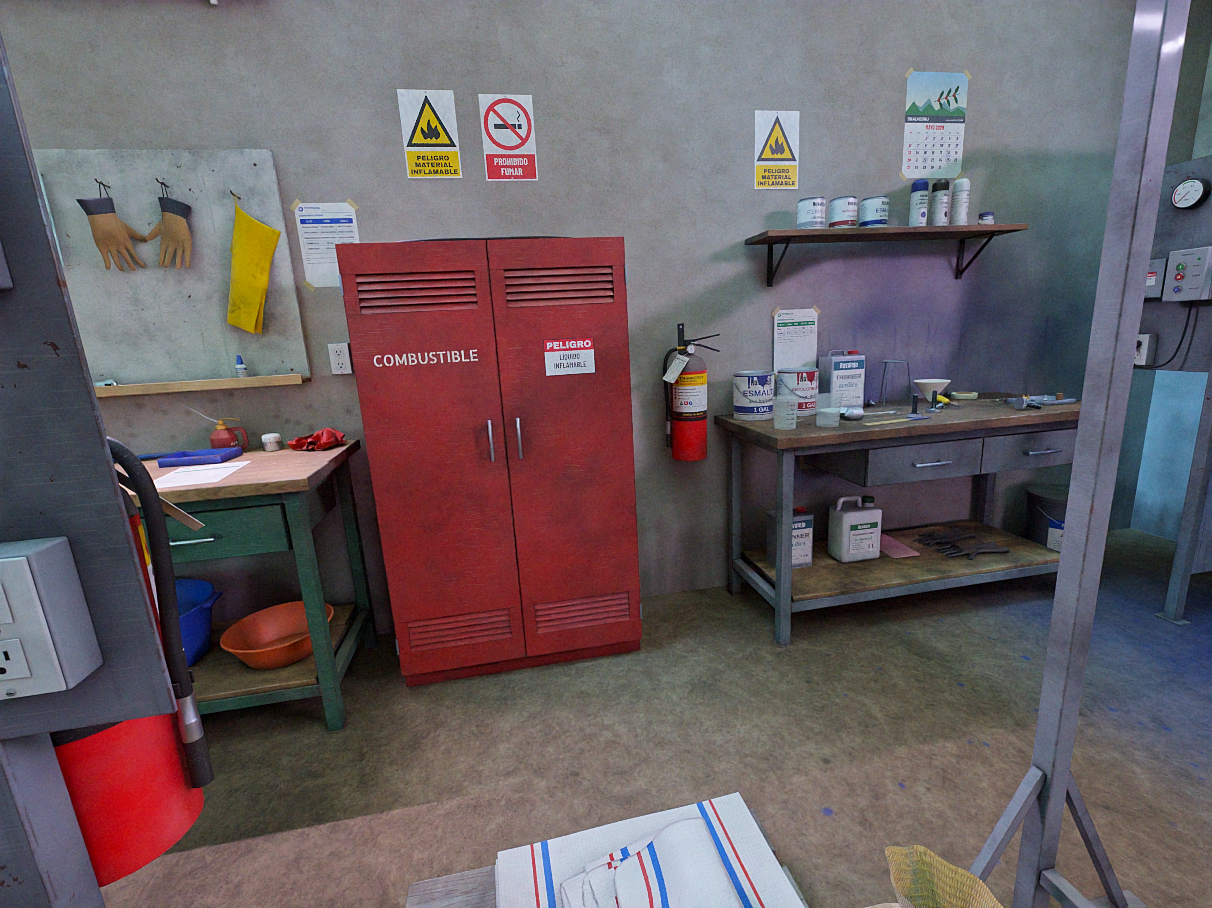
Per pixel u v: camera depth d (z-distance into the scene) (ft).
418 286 5.631
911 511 9.196
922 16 7.532
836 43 7.391
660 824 3.922
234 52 6.177
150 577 2.059
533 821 4.709
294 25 6.229
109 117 6.087
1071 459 7.304
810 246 7.911
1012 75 7.949
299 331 6.801
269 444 6.624
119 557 1.530
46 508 1.471
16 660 1.399
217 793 5.200
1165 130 2.462
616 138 7.119
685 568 8.616
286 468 5.642
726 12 7.054
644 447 8.071
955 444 6.909
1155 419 9.631
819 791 4.850
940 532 8.781
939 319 8.547
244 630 6.395
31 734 1.584
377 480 5.952
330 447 6.701
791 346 8.138
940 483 9.189
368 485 7.439
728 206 7.572
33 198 1.328
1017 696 5.904
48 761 1.747
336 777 5.313
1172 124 8.606
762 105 7.377
